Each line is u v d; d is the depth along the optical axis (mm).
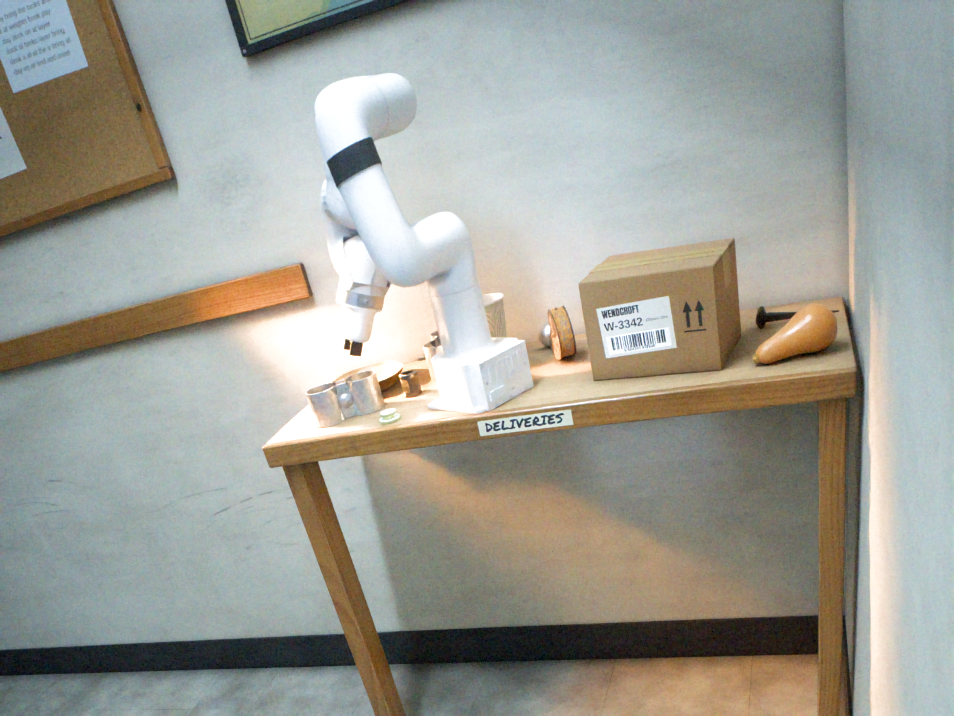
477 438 1365
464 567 1983
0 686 2713
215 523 2112
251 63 1426
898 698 818
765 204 1351
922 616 652
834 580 1366
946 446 530
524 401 1344
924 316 598
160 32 1429
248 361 1804
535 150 1398
